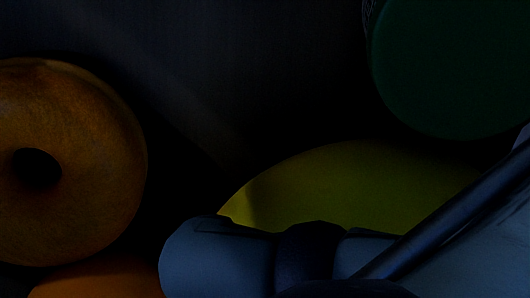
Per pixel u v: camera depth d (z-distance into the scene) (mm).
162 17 289
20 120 262
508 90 249
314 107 311
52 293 286
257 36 295
